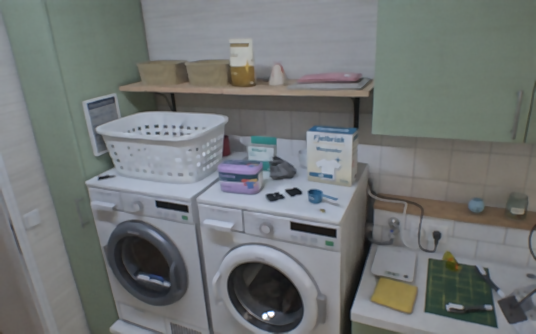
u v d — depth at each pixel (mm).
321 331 1532
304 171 1755
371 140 1815
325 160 1579
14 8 1636
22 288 2026
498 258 1630
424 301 1451
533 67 1182
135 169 1792
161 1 2028
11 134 1791
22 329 2404
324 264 1412
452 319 1356
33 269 1954
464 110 1308
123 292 2007
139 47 2101
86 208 1912
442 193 1764
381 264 1652
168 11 2032
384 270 1612
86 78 1804
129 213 1767
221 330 1786
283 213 1406
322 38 1749
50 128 1812
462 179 1706
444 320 1354
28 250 1920
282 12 1783
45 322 2053
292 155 2021
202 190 1658
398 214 1751
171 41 2089
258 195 1545
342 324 1547
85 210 1921
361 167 1757
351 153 1514
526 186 1605
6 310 2404
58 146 1834
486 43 1213
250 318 1639
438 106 1338
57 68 1662
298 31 1783
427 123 1373
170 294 1776
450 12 1224
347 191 1530
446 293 1479
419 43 1294
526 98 1219
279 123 1985
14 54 1739
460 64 1265
